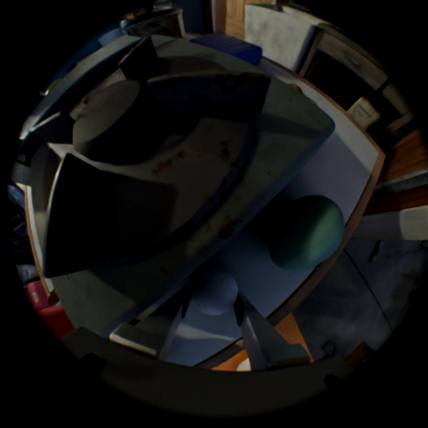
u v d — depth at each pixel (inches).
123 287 2.15
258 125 2.78
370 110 23.10
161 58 3.48
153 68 3.37
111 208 2.39
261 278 4.99
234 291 3.71
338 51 13.76
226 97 2.37
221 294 3.42
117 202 2.41
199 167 2.48
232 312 4.72
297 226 3.43
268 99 2.97
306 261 3.25
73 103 4.77
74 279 2.14
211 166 2.48
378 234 15.40
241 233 5.35
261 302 4.78
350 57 12.99
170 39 4.18
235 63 3.39
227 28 36.97
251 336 2.28
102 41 6.45
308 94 7.00
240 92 2.22
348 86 27.03
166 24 5.85
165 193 2.41
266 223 5.40
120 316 2.03
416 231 8.78
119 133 2.26
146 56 3.02
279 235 3.84
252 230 5.36
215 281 3.65
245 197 2.47
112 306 2.06
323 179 5.75
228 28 36.75
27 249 31.72
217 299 3.33
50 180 2.59
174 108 2.65
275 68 7.62
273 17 15.22
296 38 16.88
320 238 3.02
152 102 2.62
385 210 12.71
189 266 2.29
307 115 2.88
